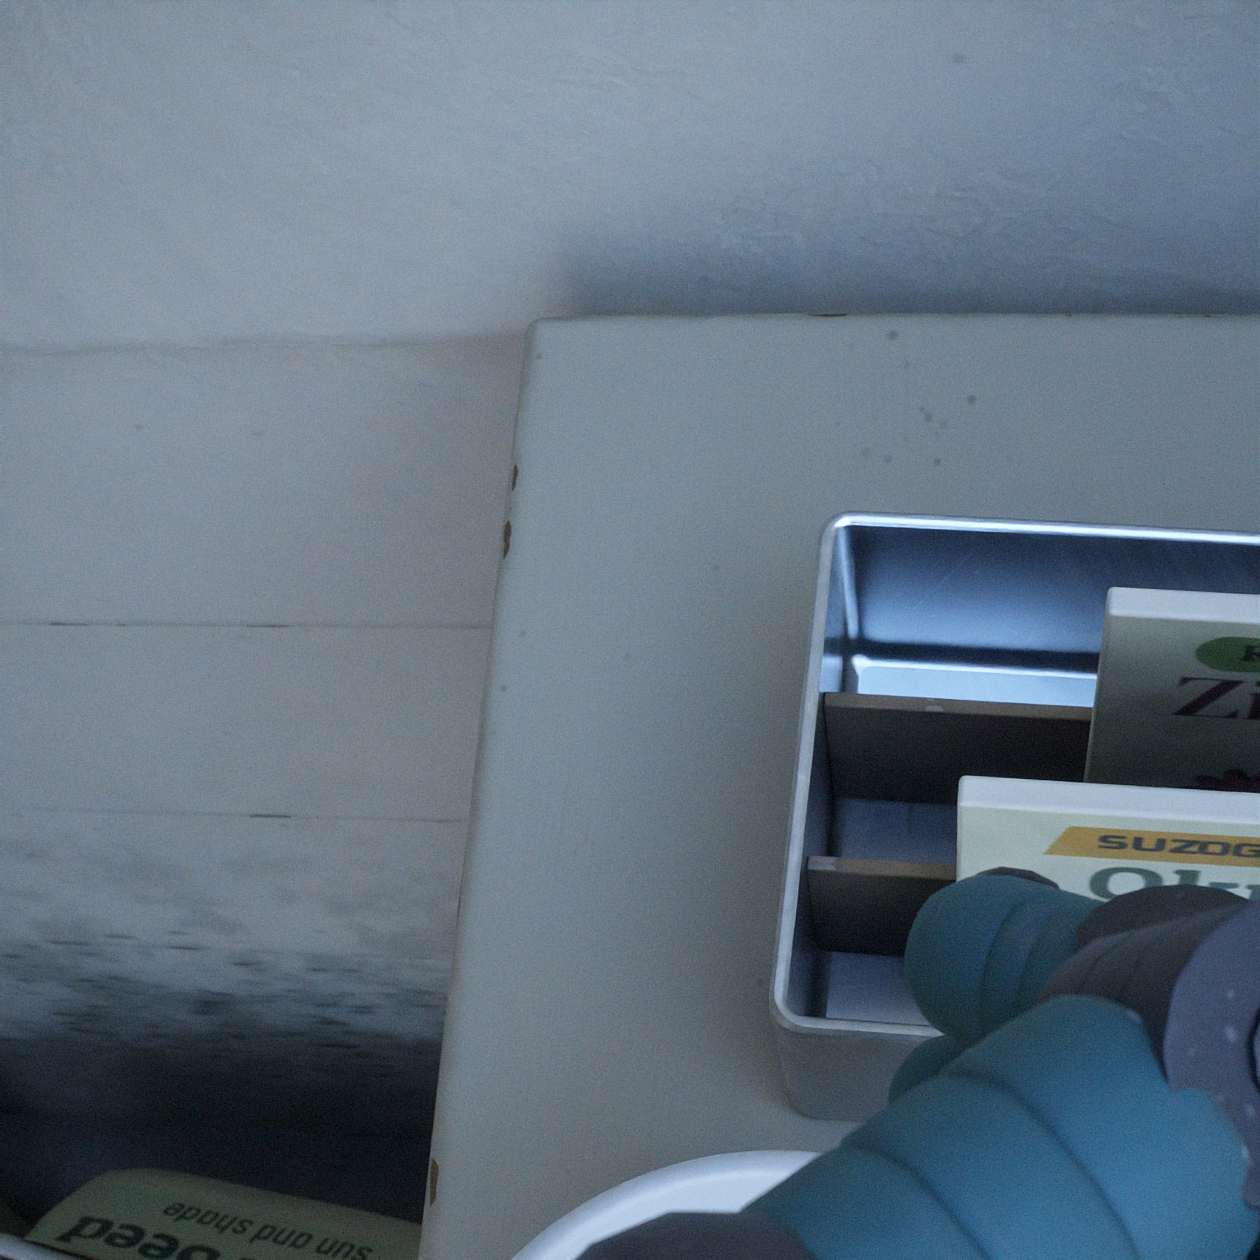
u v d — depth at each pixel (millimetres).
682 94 480
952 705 405
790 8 455
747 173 500
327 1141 1259
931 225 509
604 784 456
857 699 408
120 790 840
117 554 679
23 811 883
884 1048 372
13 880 945
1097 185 492
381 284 545
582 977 438
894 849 437
